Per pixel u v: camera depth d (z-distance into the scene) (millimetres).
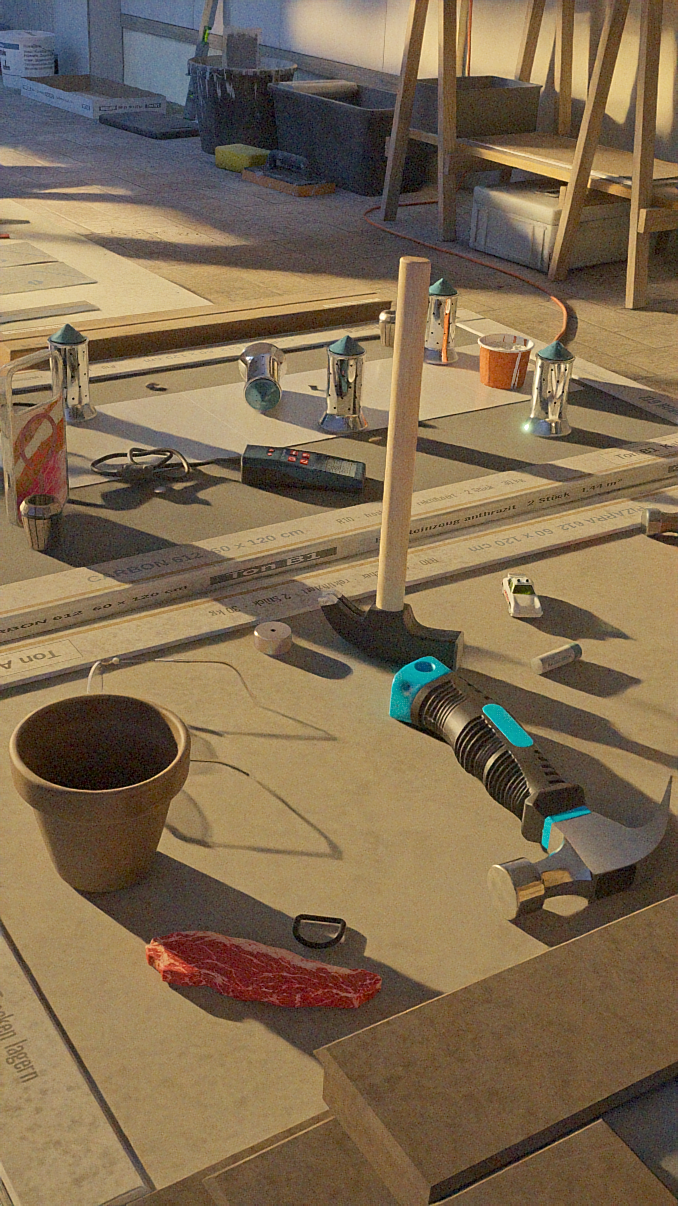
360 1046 413
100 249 2740
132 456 1506
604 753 1044
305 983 797
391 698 1062
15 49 5445
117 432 1580
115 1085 738
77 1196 671
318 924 859
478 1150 381
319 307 2001
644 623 1232
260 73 4256
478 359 1885
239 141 4379
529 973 444
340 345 1578
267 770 1003
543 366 1602
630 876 888
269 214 3716
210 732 1044
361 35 4301
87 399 1605
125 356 1814
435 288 1823
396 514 1086
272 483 1461
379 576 1120
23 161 4203
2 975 801
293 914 866
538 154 3300
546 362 1597
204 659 1139
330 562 1356
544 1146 386
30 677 1094
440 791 990
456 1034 419
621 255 3401
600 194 3193
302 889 888
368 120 3850
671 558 1354
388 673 1133
